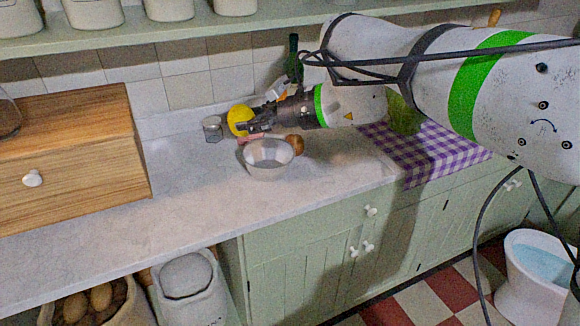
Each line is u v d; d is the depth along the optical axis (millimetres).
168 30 712
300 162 1004
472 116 332
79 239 756
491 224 1646
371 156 1037
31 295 646
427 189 1128
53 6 806
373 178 952
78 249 734
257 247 886
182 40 982
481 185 1326
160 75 1011
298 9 885
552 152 268
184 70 1034
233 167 977
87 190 754
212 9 863
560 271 1442
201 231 783
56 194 727
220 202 861
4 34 630
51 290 655
